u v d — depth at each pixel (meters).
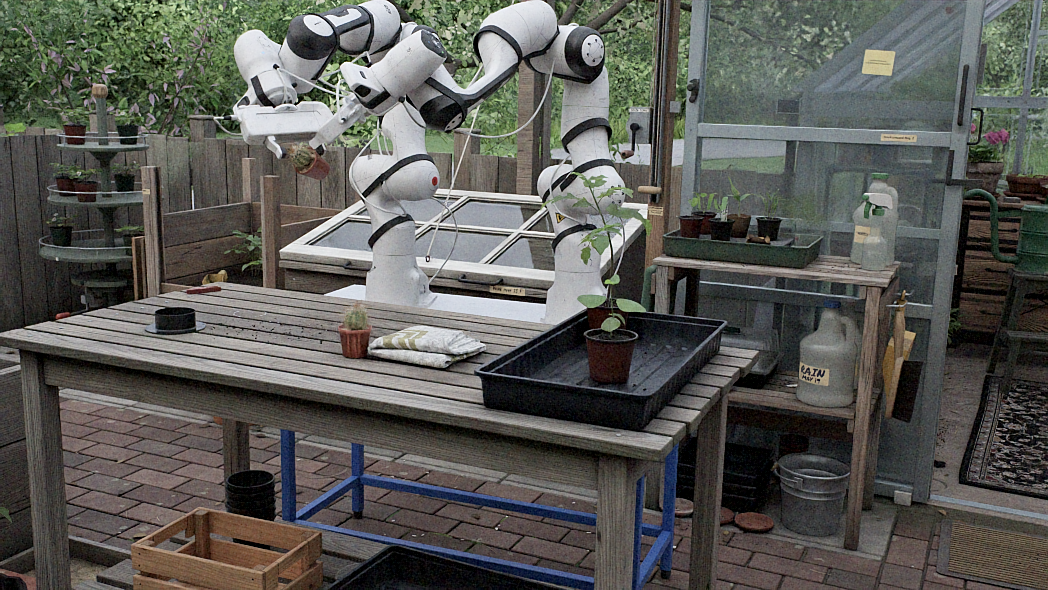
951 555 2.960
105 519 3.081
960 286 5.093
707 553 2.029
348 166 4.868
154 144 5.339
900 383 2.869
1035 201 5.041
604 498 1.500
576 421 1.540
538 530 3.064
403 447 1.649
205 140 5.196
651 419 1.548
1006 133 5.038
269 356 1.856
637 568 2.419
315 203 4.985
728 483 3.207
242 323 2.094
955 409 4.319
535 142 4.233
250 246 4.605
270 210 4.044
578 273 2.484
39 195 5.144
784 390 3.124
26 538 2.705
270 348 1.910
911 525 3.171
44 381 1.969
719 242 3.060
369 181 2.646
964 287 5.095
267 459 3.580
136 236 4.809
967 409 4.324
